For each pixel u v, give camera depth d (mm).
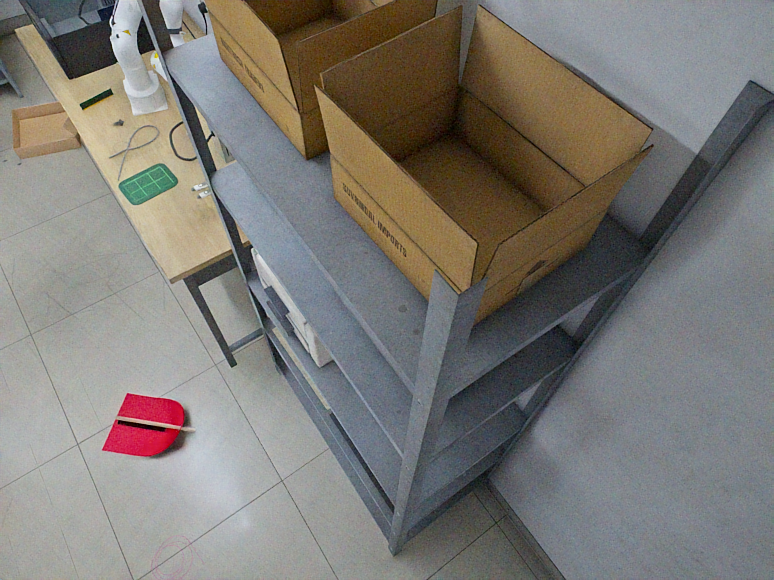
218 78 1110
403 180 682
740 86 671
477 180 973
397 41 810
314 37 809
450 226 645
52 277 2763
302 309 1244
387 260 890
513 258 698
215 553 2135
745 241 763
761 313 798
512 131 901
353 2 1123
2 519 2202
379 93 850
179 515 2203
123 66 2060
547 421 1519
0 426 2385
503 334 823
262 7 1110
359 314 843
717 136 719
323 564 2116
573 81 764
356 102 834
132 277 2765
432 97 927
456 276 720
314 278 1286
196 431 2371
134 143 2124
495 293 777
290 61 1131
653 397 1089
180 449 2333
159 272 2780
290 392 2459
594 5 779
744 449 958
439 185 966
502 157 955
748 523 1046
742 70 662
